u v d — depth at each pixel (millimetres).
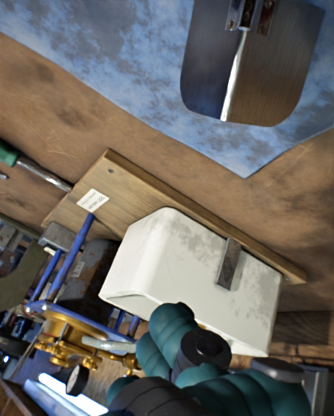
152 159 463
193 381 88
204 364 92
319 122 322
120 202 559
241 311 518
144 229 535
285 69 243
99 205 594
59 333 599
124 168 474
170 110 373
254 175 421
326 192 404
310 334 712
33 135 510
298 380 67
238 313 515
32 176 630
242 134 368
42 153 546
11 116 486
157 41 307
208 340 99
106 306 650
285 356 762
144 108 382
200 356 94
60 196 664
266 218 493
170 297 468
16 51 376
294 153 368
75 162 536
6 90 440
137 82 355
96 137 462
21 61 387
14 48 373
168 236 492
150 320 110
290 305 753
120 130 433
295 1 227
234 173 430
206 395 61
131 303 585
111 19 303
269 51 231
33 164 588
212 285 505
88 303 625
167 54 315
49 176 577
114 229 665
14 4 322
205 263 509
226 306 508
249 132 362
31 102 444
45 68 383
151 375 118
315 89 296
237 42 221
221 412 58
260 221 505
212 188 474
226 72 230
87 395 1499
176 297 472
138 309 588
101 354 746
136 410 57
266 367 68
